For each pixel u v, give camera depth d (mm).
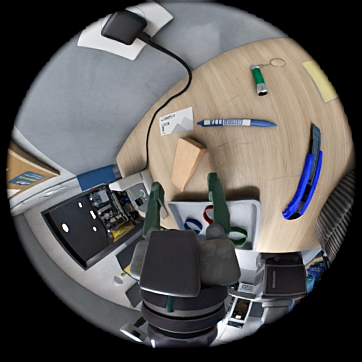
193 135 169
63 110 60
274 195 111
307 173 60
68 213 1329
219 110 123
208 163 172
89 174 507
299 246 73
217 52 68
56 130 77
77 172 382
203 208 215
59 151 132
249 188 138
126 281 875
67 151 163
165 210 331
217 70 91
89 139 196
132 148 332
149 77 106
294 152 74
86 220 2476
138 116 224
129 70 76
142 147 286
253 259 267
